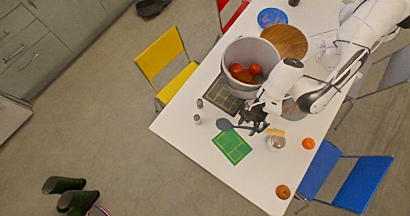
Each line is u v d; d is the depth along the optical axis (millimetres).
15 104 1793
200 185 1780
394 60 1431
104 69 2167
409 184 1764
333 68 1275
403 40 2244
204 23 2349
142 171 1823
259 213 1703
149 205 1732
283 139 1087
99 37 2302
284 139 1076
